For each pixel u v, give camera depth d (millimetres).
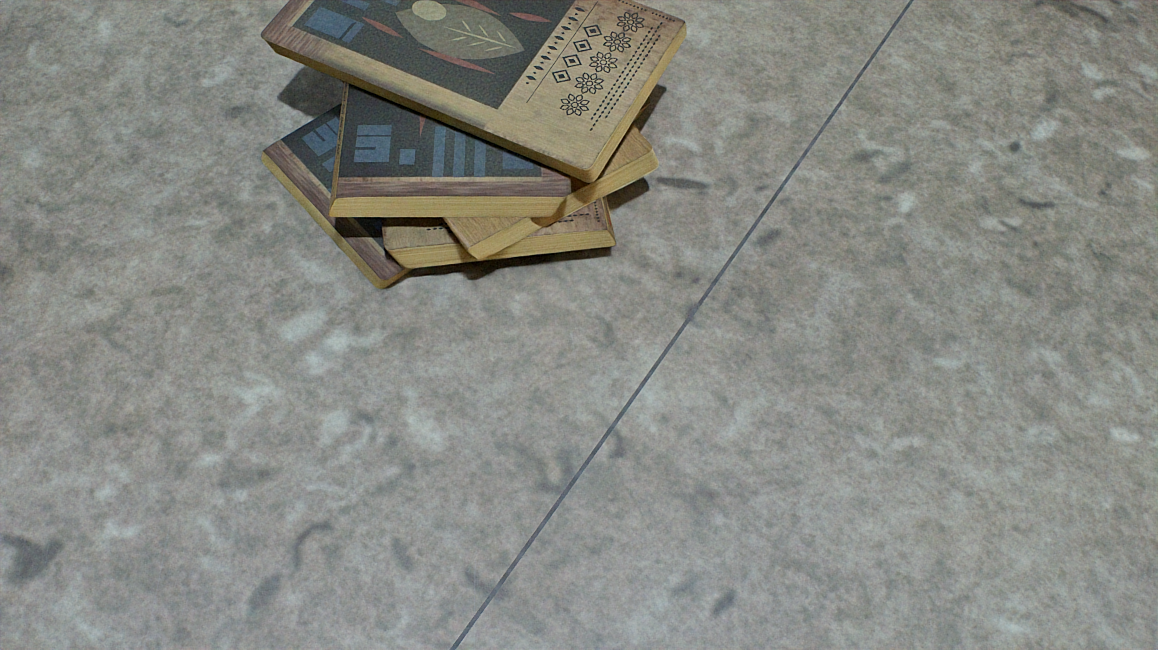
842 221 572
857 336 537
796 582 474
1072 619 465
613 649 459
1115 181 588
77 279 551
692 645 460
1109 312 545
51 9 650
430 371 526
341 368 526
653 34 531
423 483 497
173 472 498
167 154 593
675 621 465
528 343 534
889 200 580
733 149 597
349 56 526
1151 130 607
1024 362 530
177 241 564
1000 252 563
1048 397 520
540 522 487
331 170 568
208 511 489
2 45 635
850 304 546
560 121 503
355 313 542
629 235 567
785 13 650
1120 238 568
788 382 524
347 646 459
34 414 513
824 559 479
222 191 580
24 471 498
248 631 461
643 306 545
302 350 531
